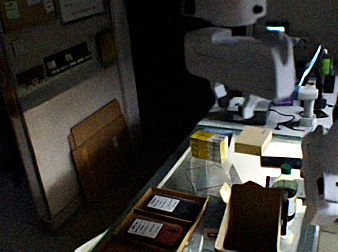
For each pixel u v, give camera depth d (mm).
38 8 2164
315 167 705
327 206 715
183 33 4625
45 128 2344
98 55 2755
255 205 844
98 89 2804
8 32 2006
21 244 2448
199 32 571
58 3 2304
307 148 816
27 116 2198
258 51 479
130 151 3204
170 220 1078
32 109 2227
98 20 2706
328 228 2341
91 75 2707
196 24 4695
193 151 1400
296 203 1046
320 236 2286
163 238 1008
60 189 2543
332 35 2248
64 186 2577
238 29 5877
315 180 752
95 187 2785
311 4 2226
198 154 1393
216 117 1721
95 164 2781
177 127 3858
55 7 2279
